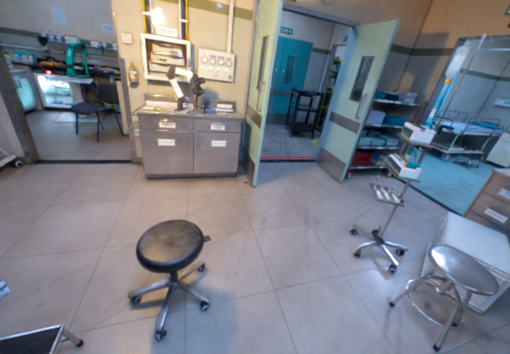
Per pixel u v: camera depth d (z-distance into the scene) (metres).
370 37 2.604
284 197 2.601
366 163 3.439
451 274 1.200
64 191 2.143
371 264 1.843
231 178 2.838
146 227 1.866
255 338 1.228
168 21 2.265
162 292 1.388
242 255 1.740
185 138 2.397
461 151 5.046
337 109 3.196
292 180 3.025
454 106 5.290
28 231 1.663
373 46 2.562
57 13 4.066
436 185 3.573
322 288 1.573
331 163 3.339
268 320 1.325
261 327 1.284
